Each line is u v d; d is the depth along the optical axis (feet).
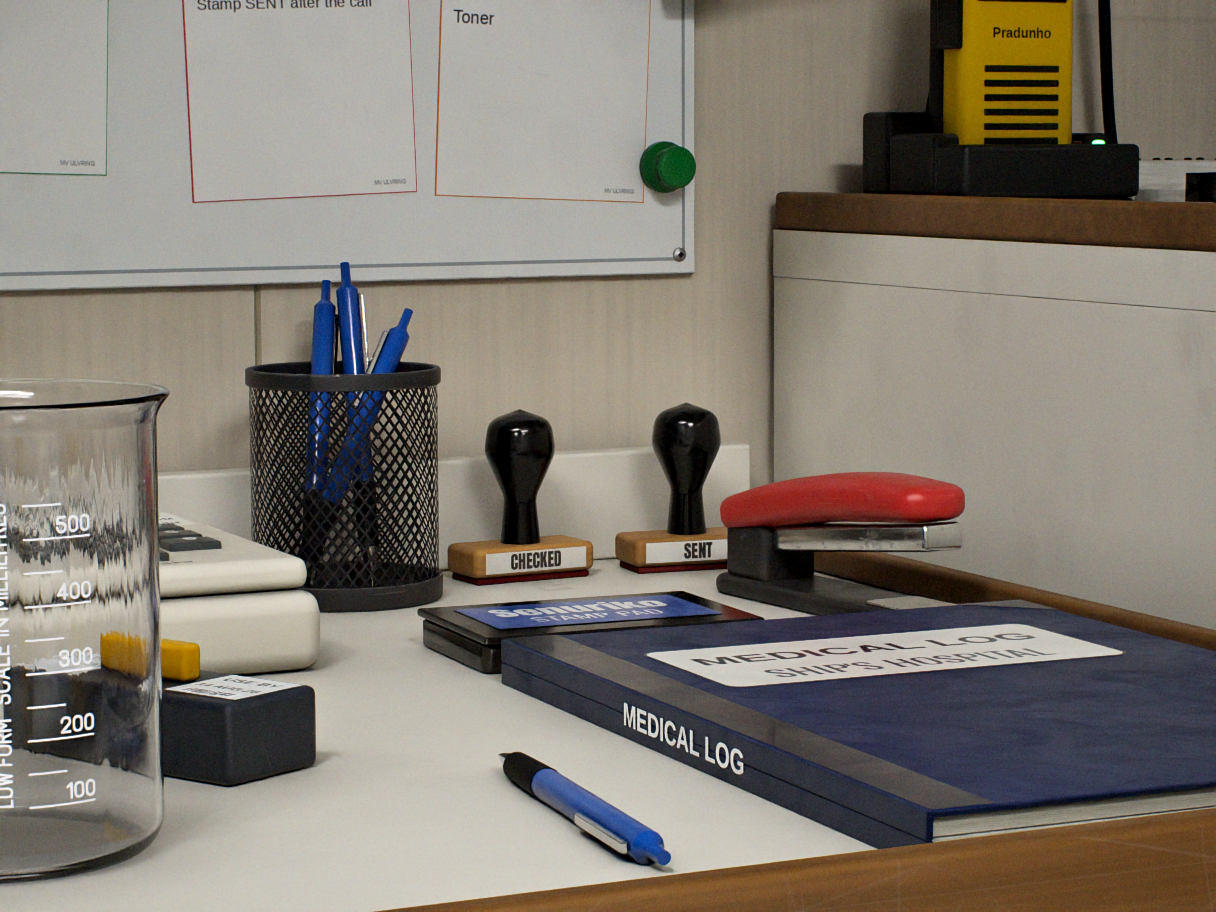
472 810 2.839
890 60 4.764
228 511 4.263
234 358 4.332
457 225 4.442
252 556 3.584
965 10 4.418
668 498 4.571
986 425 4.147
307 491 4.024
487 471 4.434
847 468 4.497
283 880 2.573
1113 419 3.876
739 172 4.664
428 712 3.327
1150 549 3.818
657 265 4.593
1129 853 2.559
